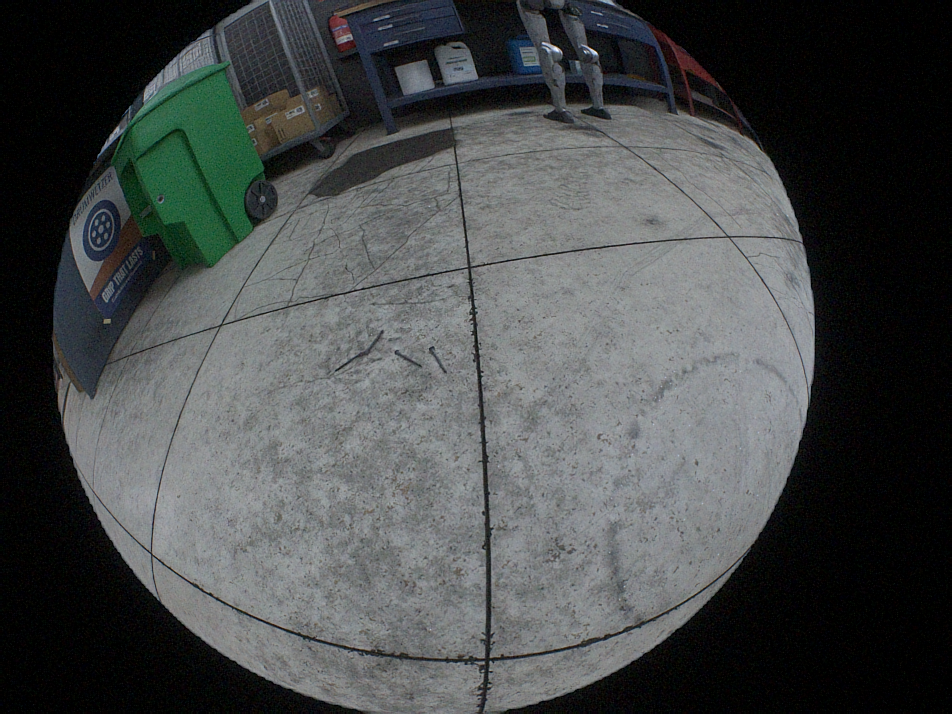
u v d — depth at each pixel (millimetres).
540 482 333
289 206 1206
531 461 353
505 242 643
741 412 286
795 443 181
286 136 1559
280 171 1892
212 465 449
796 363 261
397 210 868
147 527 367
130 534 351
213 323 753
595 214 644
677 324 410
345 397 483
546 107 1492
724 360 344
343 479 393
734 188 626
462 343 497
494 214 729
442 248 681
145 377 704
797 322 297
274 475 416
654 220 588
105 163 708
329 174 1376
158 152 690
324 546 333
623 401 366
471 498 342
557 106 1179
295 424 471
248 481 417
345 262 747
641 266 508
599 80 1065
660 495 274
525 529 302
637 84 1242
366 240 793
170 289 1094
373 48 1258
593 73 1036
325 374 525
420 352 506
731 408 297
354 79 1888
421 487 365
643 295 465
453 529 322
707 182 667
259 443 461
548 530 294
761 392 284
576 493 312
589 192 716
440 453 389
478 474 360
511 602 249
